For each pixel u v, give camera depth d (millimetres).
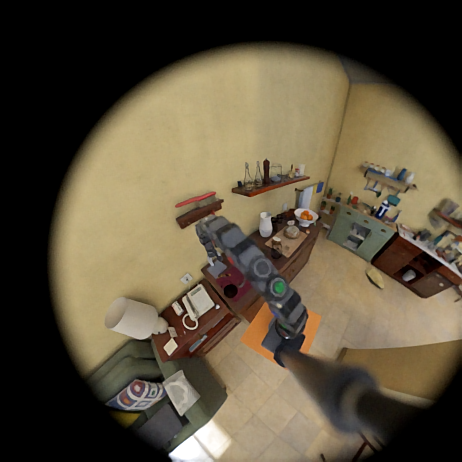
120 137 174
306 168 1178
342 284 1670
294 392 849
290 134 717
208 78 213
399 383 324
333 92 640
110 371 326
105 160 177
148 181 334
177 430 330
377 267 1845
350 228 1841
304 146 920
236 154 560
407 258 1299
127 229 354
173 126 274
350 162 1437
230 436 554
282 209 1302
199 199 532
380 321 1242
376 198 1497
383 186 1288
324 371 73
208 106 300
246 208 890
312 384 73
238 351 1129
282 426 633
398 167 1005
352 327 1247
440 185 713
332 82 541
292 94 472
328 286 1659
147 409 408
